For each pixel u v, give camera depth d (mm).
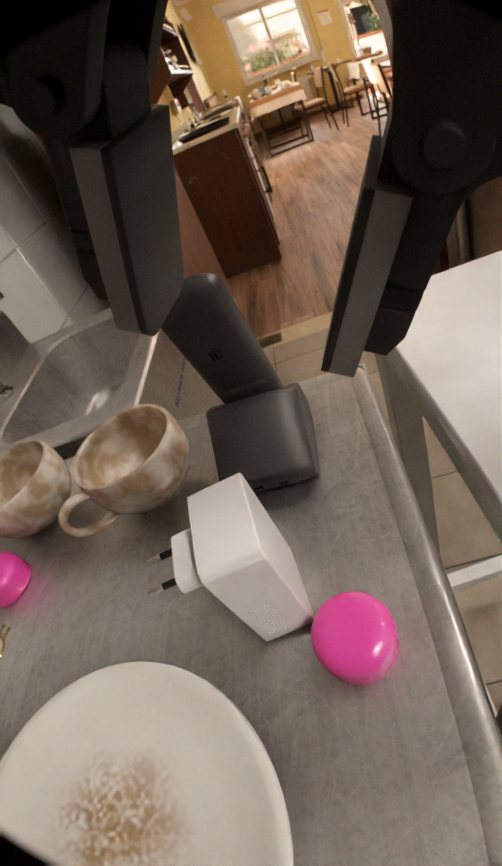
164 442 317
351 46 6529
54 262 1046
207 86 6327
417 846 159
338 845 169
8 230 890
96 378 860
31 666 292
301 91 5059
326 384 396
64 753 228
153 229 73
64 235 1124
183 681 229
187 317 242
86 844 188
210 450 389
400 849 160
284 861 156
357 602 221
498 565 870
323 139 5415
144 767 210
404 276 65
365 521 283
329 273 2511
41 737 233
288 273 2709
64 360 809
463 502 1221
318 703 217
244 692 234
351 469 317
